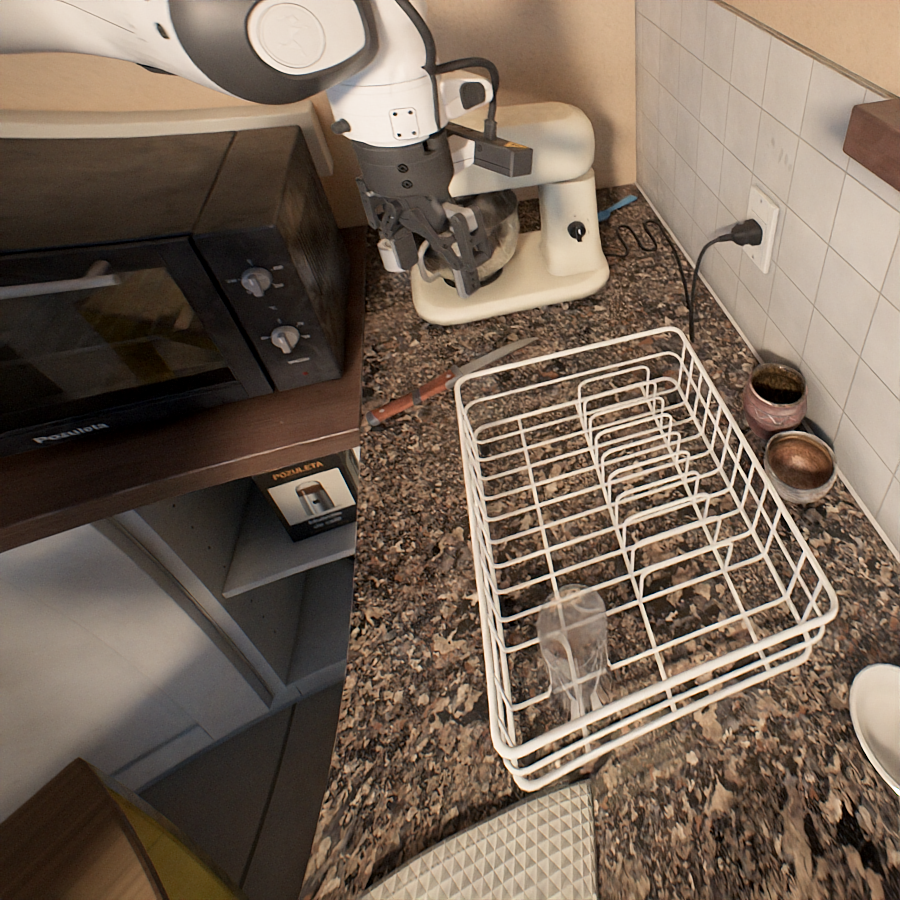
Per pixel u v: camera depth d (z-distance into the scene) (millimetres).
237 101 1111
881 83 613
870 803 570
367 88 454
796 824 557
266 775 1343
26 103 1046
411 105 473
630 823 554
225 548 1119
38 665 1002
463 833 545
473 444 830
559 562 725
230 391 882
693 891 532
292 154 924
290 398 926
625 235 1292
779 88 777
